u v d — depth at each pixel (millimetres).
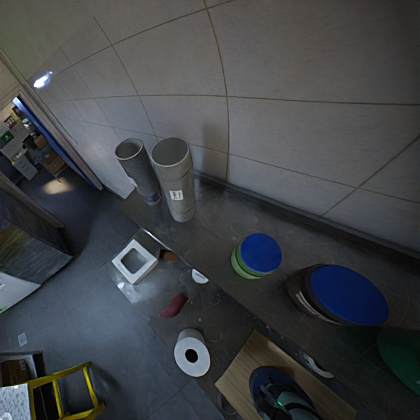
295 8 71
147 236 902
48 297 1633
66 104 1180
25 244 1494
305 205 167
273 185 236
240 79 204
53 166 3888
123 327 957
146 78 434
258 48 141
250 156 273
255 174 280
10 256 1451
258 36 130
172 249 410
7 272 1481
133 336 844
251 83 187
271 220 239
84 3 368
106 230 2037
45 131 2182
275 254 150
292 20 81
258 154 248
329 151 102
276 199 240
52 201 3261
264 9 101
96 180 2573
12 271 1506
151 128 596
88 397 538
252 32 134
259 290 167
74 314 1298
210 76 261
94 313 1214
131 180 506
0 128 4444
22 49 986
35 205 2224
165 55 323
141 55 383
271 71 142
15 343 1192
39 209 2266
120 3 296
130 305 1110
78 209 2666
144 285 671
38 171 4655
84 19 423
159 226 503
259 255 172
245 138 264
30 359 878
